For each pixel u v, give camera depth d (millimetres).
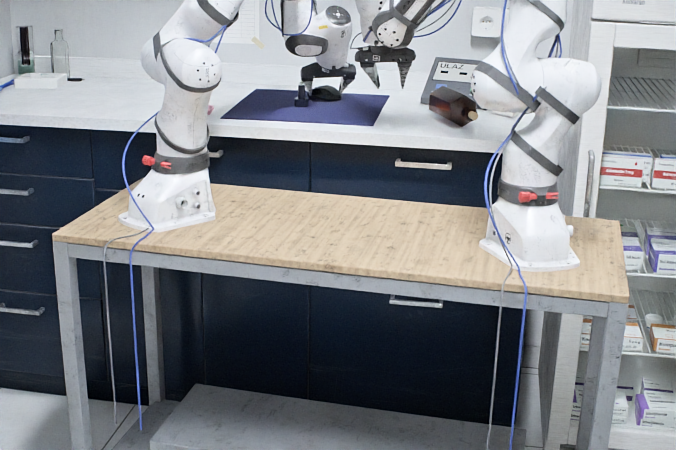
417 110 2582
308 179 2416
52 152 2514
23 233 2609
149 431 2381
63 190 2546
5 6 2968
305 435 2196
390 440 2182
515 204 1860
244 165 2433
